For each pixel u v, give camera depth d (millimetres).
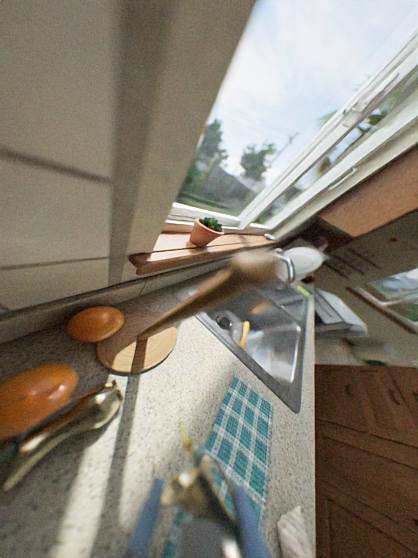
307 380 408
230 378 310
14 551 120
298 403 338
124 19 52
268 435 259
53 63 51
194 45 66
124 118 74
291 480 234
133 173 100
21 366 192
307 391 380
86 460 164
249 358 369
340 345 2324
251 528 94
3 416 124
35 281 140
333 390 1183
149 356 259
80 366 218
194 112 90
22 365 193
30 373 155
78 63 53
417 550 523
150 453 189
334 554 596
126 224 139
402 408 875
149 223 159
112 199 109
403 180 609
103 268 182
